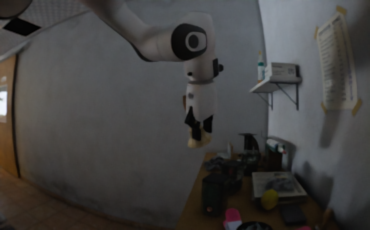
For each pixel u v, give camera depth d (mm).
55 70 1829
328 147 483
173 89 1547
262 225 345
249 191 682
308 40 613
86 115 1716
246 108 1438
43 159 1882
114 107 1650
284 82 799
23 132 1991
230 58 1462
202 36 413
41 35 1932
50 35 1881
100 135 1680
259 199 551
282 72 773
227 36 1466
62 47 1815
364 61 283
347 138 374
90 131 1705
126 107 1626
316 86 589
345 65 375
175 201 1539
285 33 885
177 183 1536
